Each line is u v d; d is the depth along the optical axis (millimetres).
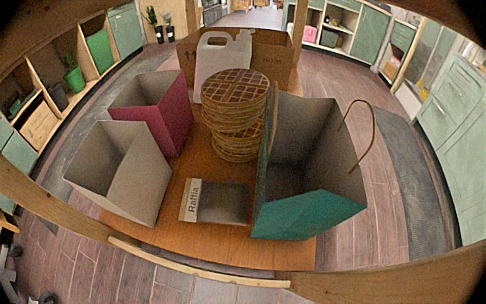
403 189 726
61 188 717
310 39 1700
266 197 482
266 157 233
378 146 920
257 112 416
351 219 667
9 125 409
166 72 494
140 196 360
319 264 567
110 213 437
